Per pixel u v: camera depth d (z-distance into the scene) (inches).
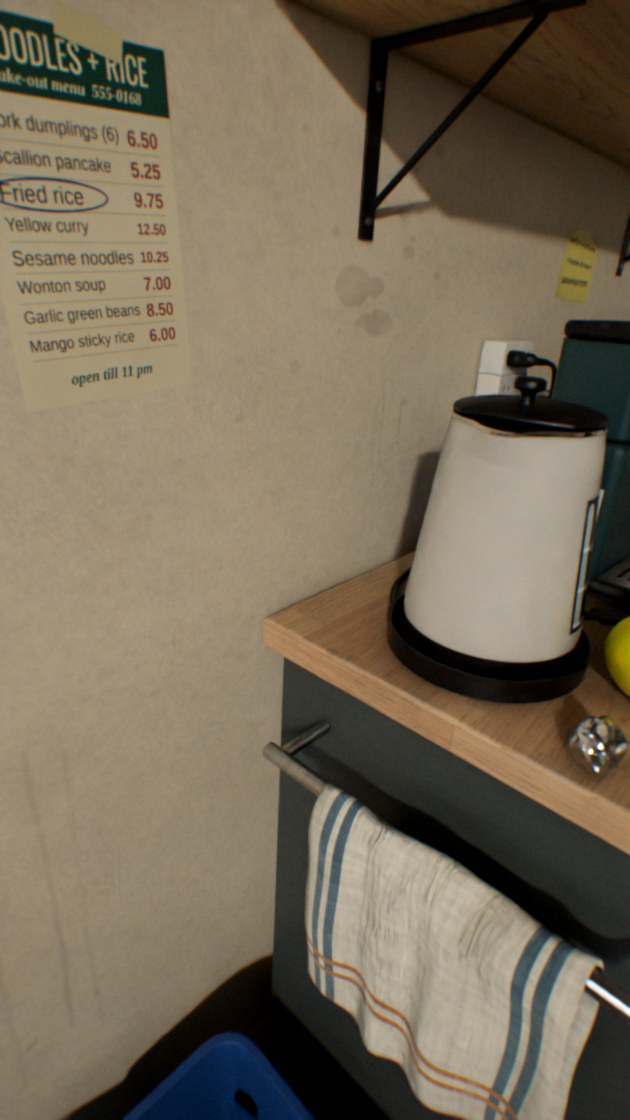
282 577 26.82
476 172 27.65
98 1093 29.14
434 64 22.85
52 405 17.04
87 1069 27.92
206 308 19.69
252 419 22.62
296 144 20.18
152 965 29.01
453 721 18.78
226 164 18.58
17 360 16.00
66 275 16.21
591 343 23.86
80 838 23.06
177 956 30.30
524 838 19.13
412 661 20.76
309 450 25.45
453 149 25.99
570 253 36.74
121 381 18.31
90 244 16.40
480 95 26.15
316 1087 33.66
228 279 19.94
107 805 23.53
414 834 22.53
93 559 19.61
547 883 19.00
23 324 15.83
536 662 19.54
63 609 19.40
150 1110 26.78
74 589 19.46
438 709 19.19
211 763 27.37
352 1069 30.42
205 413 20.98
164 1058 32.48
